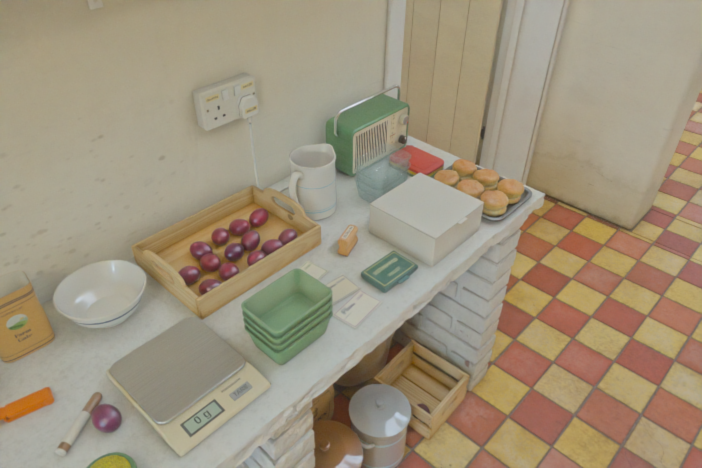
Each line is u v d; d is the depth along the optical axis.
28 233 1.100
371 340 1.122
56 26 0.979
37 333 1.070
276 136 1.478
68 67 1.022
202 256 1.248
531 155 2.828
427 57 2.890
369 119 1.525
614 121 2.486
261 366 1.061
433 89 2.958
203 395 0.976
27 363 1.064
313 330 1.060
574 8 2.390
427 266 1.286
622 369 2.036
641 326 2.199
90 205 1.170
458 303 1.783
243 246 1.297
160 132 1.217
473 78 2.775
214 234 1.305
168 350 1.052
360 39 1.557
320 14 1.409
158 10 1.099
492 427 1.846
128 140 1.170
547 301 2.300
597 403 1.923
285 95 1.439
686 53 2.185
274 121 1.450
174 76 1.184
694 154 3.231
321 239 1.360
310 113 1.536
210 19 1.189
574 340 2.141
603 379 2.001
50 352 1.085
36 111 1.014
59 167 1.088
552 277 2.413
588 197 2.735
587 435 1.828
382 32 1.612
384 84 1.715
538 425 1.854
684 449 1.796
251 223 1.369
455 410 1.894
